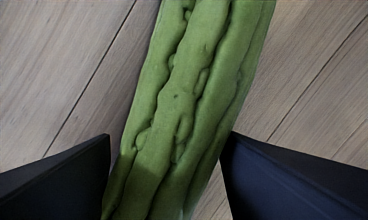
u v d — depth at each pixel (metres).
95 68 0.089
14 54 0.082
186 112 0.063
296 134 0.124
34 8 0.079
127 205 0.073
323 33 0.108
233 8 0.060
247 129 0.115
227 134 0.077
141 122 0.068
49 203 0.051
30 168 0.054
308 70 0.113
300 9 0.102
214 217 0.129
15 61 0.082
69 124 0.093
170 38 0.062
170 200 0.071
